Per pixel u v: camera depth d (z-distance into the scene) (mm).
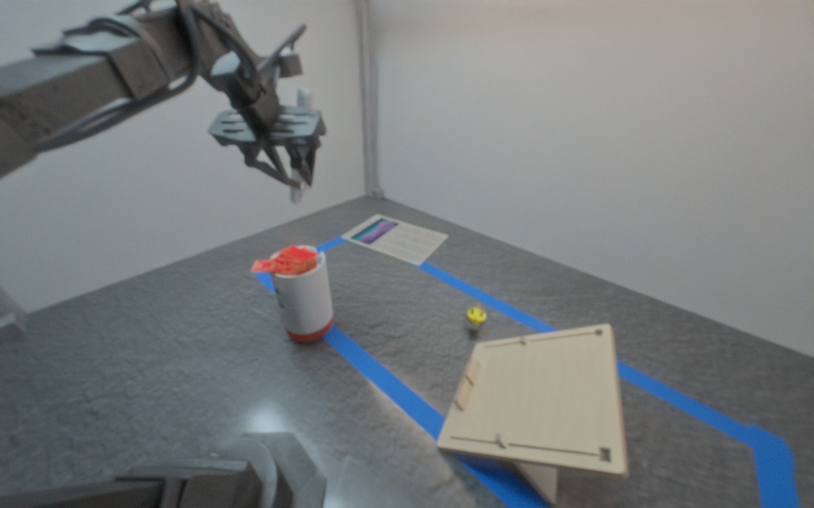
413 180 1096
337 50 927
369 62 997
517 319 642
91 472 389
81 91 150
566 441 319
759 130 505
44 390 485
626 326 630
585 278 776
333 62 933
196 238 828
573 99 665
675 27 523
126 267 733
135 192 690
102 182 642
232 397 480
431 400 482
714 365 549
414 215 1095
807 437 442
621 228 701
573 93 661
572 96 665
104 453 408
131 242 721
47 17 511
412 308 667
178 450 413
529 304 685
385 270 792
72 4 526
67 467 393
